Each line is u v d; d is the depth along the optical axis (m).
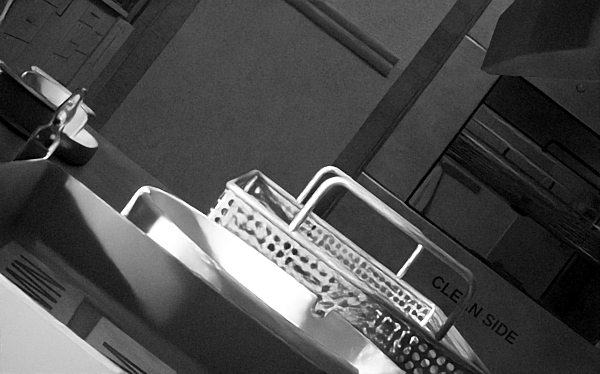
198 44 2.673
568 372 2.279
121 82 2.662
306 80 2.660
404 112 2.396
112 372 0.222
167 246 0.408
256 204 0.545
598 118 2.342
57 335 0.222
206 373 0.381
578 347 2.285
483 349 2.287
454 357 0.539
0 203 0.341
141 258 0.387
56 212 0.387
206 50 2.671
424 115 2.347
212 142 2.645
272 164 2.638
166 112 2.655
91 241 0.386
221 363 0.383
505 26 0.180
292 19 2.678
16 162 0.341
